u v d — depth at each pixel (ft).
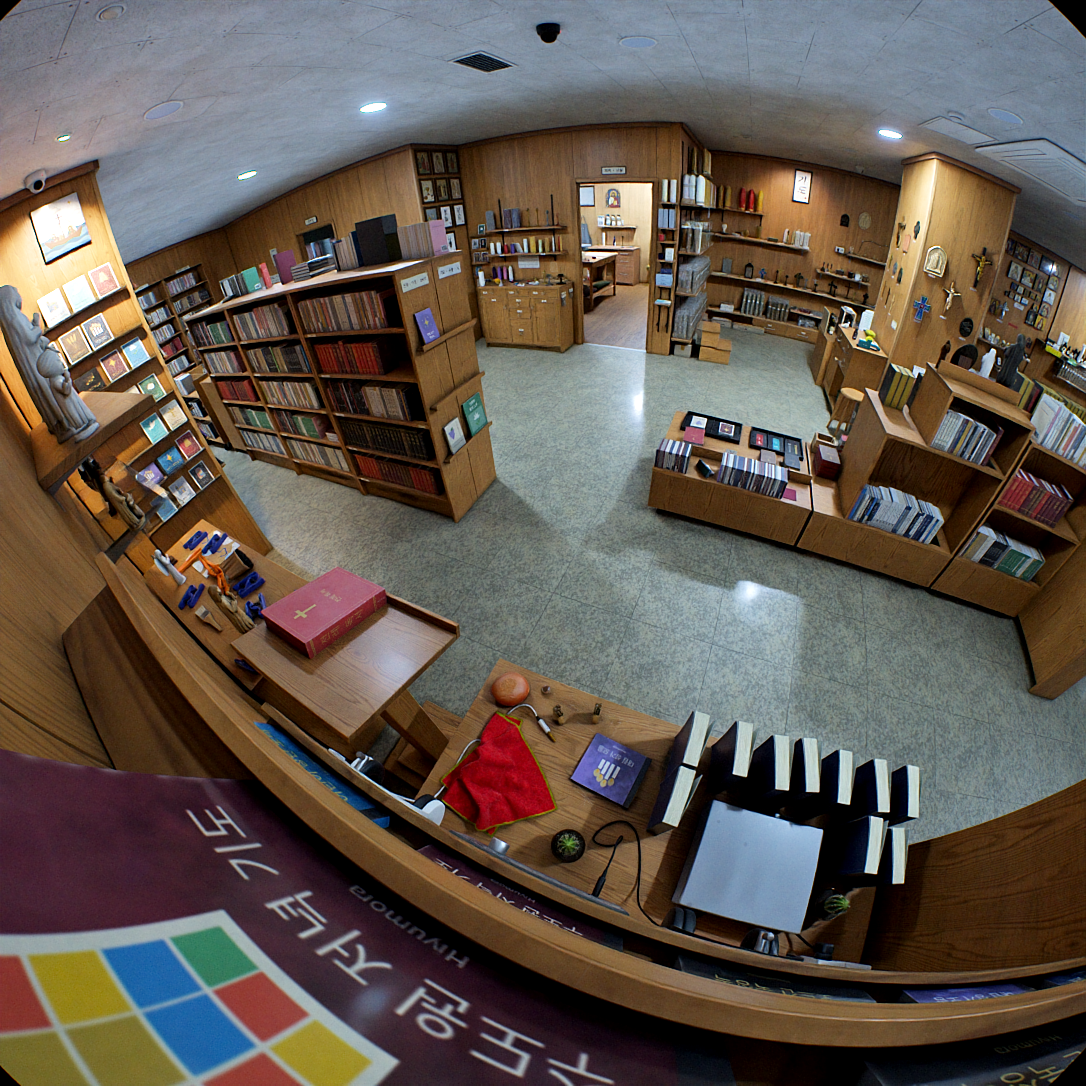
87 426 1.732
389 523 9.148
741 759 2.141
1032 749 3.628
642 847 2.294
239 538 7.954
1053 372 9.896
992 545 4.957
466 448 8.136
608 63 4.584
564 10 2.678
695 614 6.824
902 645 5.751
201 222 11.770
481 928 0.209
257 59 2.343
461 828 2.474
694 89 5.593
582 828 2.431
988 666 4.996
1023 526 4.842
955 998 0.251
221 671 3.234
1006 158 2.582
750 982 0.460
